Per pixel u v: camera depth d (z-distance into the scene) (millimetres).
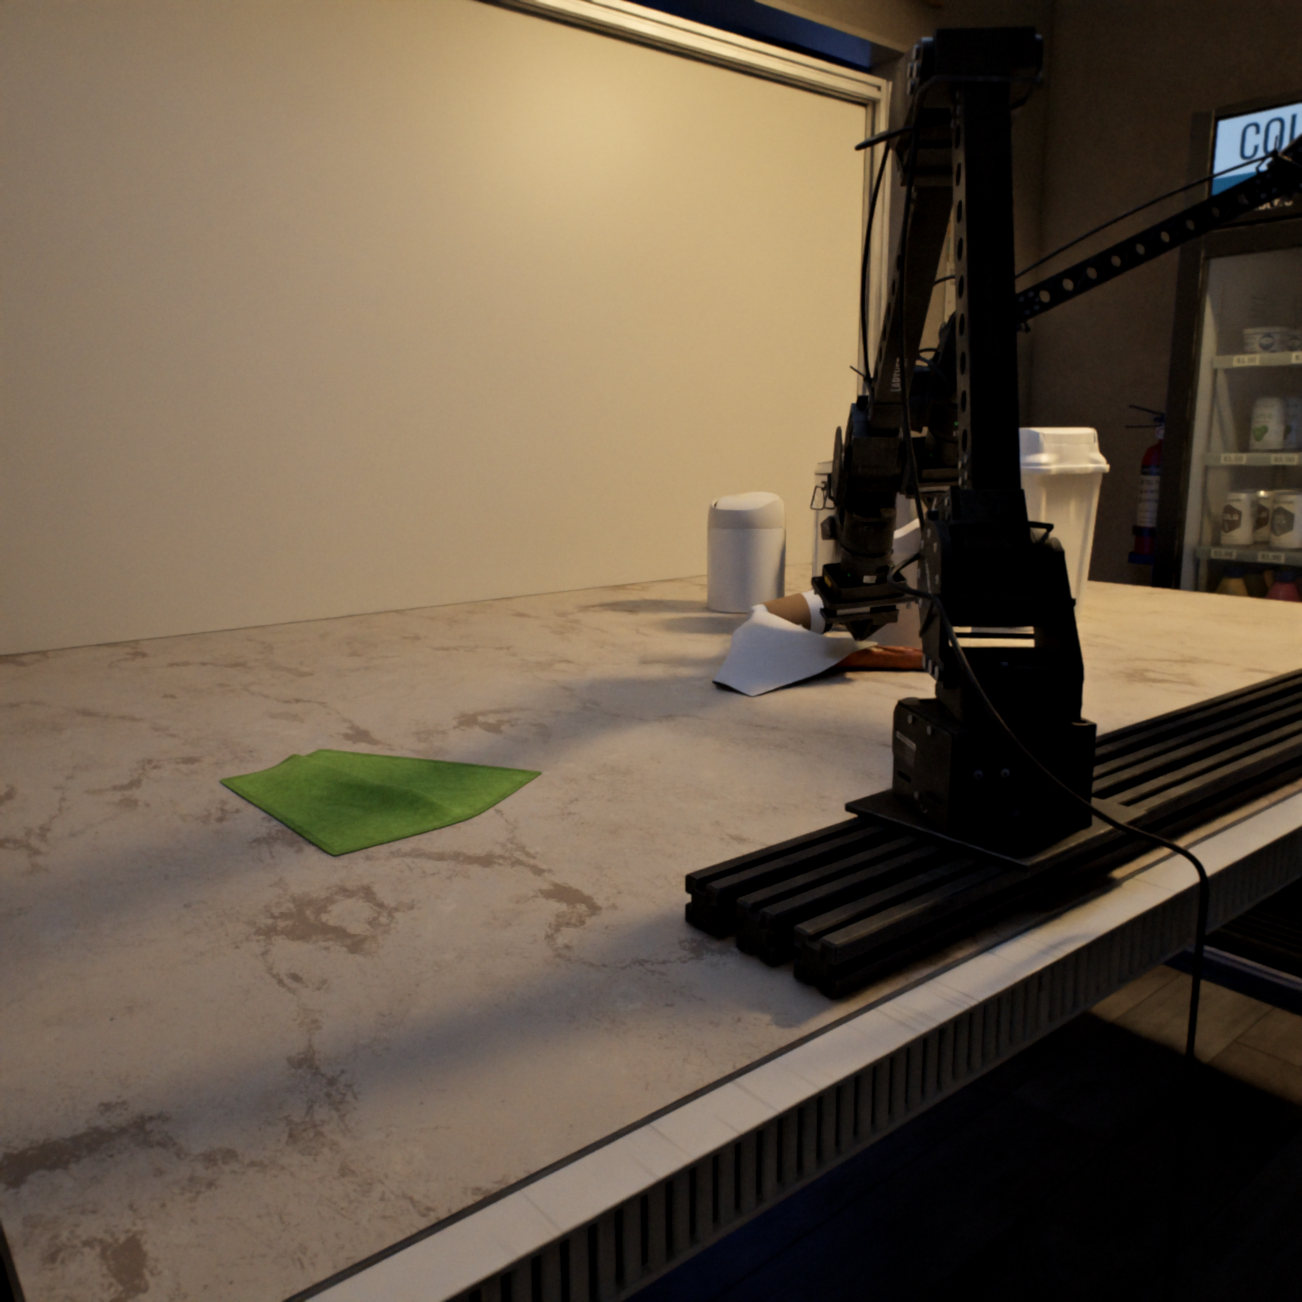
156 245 1471
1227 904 737
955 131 764
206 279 1516
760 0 2336
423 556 1786
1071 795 615
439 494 1788
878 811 714
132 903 669
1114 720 1073
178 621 1559
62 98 1380
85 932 630
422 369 1738
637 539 2063
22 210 1370
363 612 1734
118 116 1421
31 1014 542
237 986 567
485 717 1100
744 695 1185
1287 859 792
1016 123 2982
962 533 700
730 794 861
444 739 1022
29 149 1366
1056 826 681
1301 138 1133
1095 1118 1835
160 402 1502
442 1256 384
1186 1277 1494
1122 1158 1736
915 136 789
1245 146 2126
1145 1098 1890
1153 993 2241
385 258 1673
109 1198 411
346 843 760
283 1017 536
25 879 707
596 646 1464
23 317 1387
